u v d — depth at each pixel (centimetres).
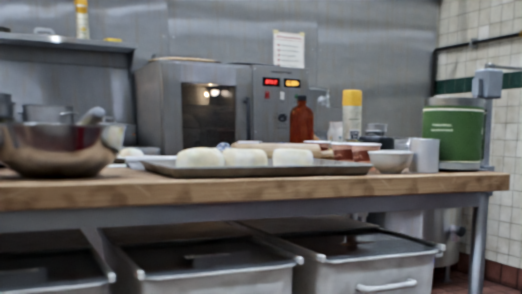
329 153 166.8
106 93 339.1
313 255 135.7
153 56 343.6
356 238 159.2
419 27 436.7
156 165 122.7
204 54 368.1
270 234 158.3
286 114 321.6
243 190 118.4
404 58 435.5
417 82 444.5
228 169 118.2
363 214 356.5
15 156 104.8
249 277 125.7
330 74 410.2
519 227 388.4
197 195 114.2
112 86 339.9
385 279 142.5
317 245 148.3
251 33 379.5
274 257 133.1
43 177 109.5
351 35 412.4
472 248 155.8
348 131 203.5
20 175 118.9
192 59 309.4
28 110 302.8
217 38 370.1
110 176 119.8
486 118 159.3
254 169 120.8
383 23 422.3
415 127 450.9
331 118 416.6
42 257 129.5
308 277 141.3
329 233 166.6
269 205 124.8
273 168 122.5
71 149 105.7
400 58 434.0
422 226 374.8
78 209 107.5
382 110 434.7
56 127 103.0
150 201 110.3
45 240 143.0
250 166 119.7
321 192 126.6
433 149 143.7
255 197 119.9
